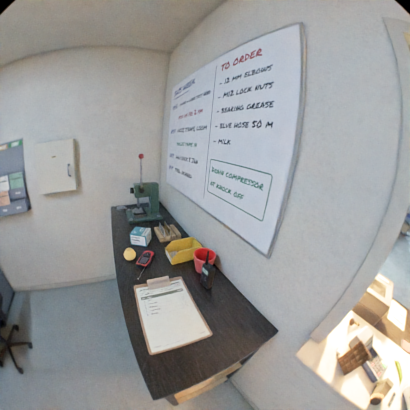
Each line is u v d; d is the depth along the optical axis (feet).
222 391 2.522
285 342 1.556
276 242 1.667
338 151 0.982
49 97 2.425
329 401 0.768
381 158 0.688
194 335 1.569
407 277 5.302
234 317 1.849
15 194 2.645
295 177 1.380
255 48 1.301
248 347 1.456
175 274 2.490
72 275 4.618
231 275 2.448
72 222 4.124
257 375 2.000
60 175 3.289
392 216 0.652
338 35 0.543
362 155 0.817
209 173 2.560
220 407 2.111
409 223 11.378
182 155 3.367
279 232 1.621
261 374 1.914
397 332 0.952
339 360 0.863
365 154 0.794
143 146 4.485
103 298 4.645
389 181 0.664
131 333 1.468
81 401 1.430
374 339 0.923
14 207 2.640
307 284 1.348
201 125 2.575
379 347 0.789
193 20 2.004
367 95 0.626
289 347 1.494
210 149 2.447
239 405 2.140
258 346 1.462
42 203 3.392
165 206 4.979
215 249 2.768
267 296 1.826
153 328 1.578
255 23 1.167
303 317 1.368
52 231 3.813
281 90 1.239
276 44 1.069
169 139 3.964
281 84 1.216
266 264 1.816
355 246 0.945
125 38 2.425
